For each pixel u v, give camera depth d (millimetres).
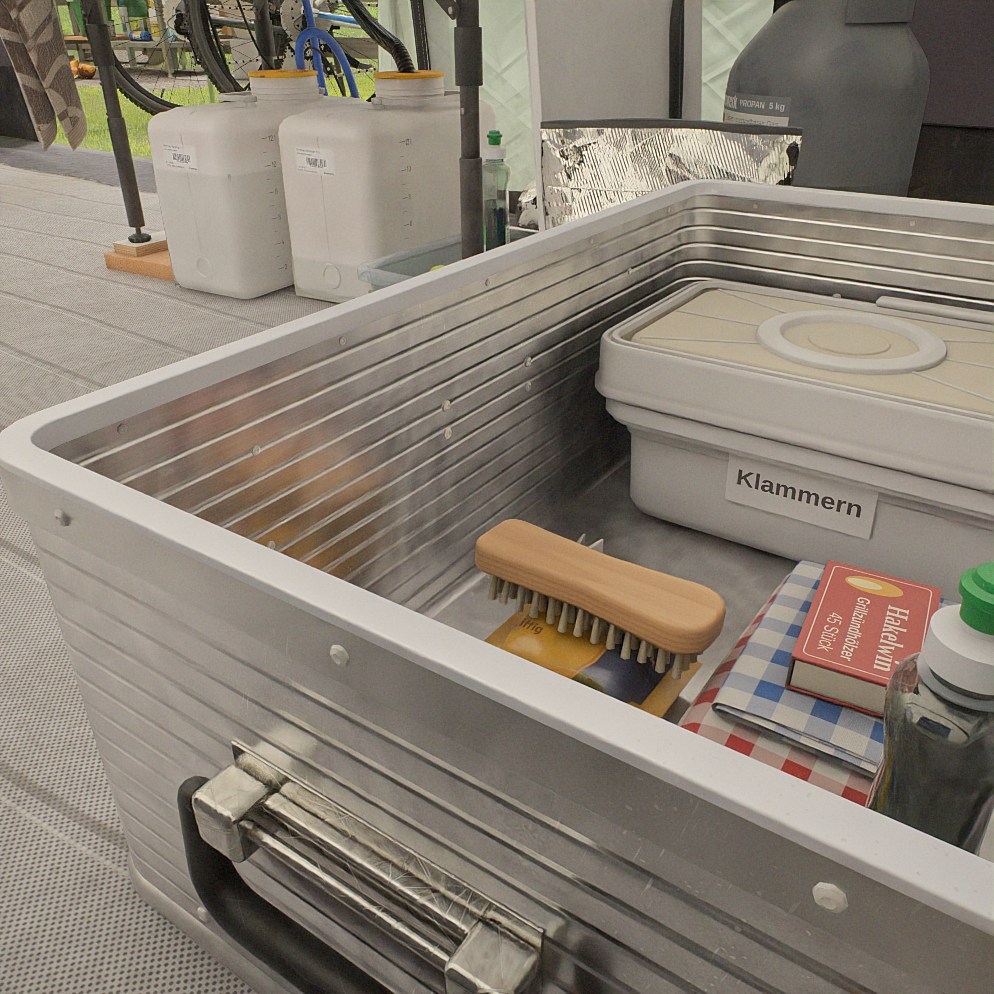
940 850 171
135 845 427
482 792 241
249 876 361
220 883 336
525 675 217
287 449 480
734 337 690
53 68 1396
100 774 518
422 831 268
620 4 1024
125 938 426
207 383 413
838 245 777
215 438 437
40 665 605
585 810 219
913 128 1007
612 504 778
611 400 706
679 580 529
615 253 731
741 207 812
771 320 709
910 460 576
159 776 373
